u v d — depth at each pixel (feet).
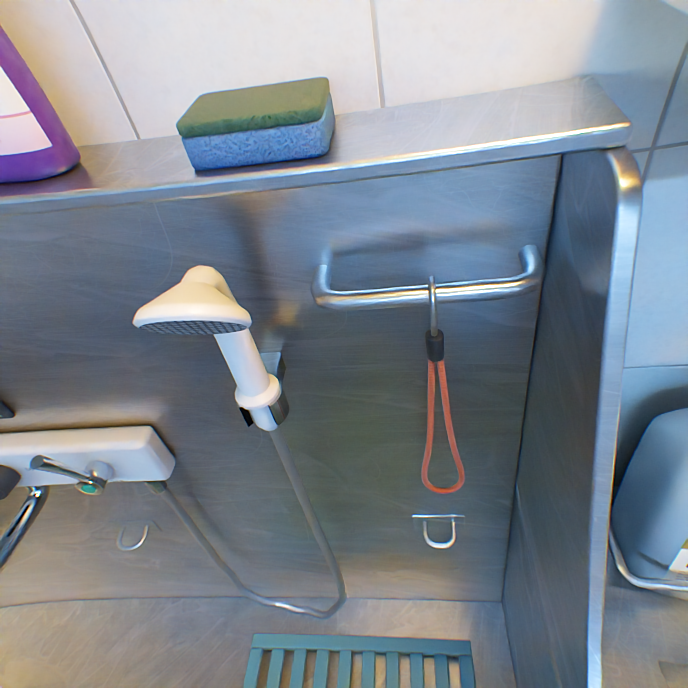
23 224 1.467
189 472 2.392
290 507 2.575
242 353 1.433
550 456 1.557
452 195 1.306
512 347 1.674
